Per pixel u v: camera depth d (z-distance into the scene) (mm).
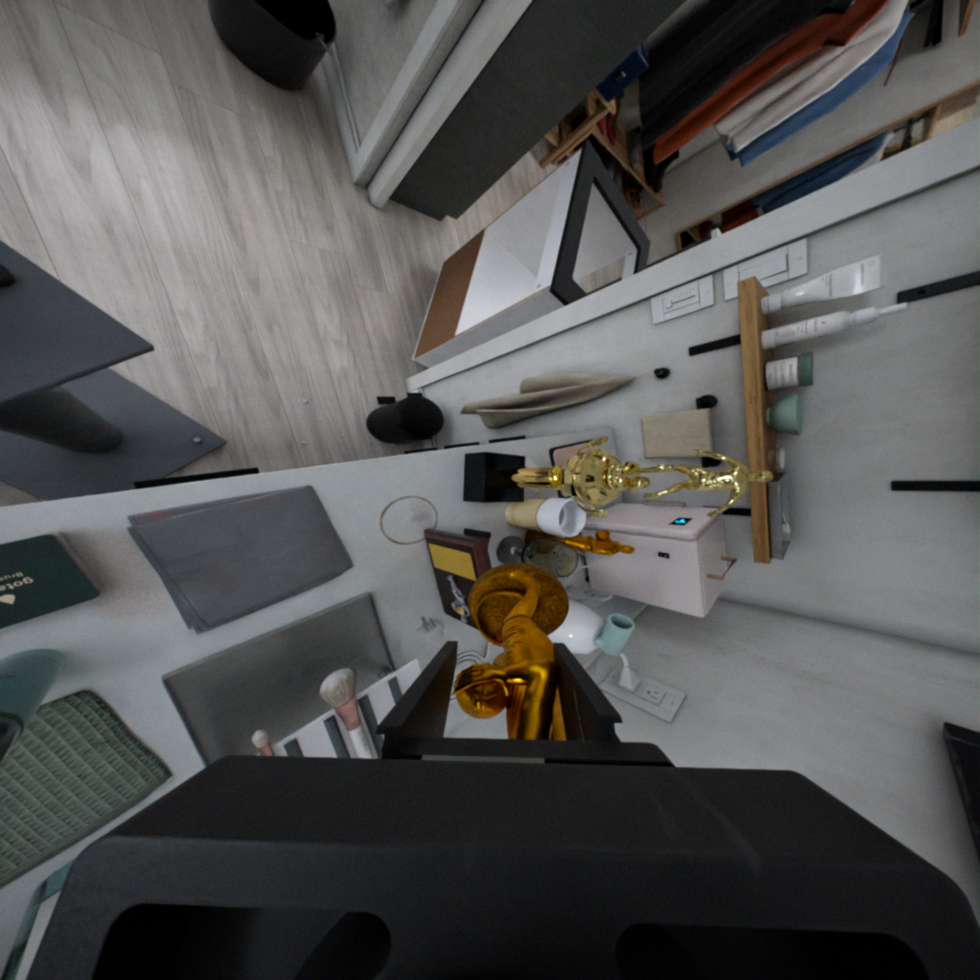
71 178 830
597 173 1025
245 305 1070
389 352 1406
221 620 320
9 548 228
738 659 597
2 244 243
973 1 1551
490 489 499
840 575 634
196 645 313
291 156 1157
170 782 301
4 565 227
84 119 844
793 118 1876
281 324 1138
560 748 65
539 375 976
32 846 244
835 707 480
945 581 544
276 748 281
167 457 939
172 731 302
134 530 281
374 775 51
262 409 1101
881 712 464
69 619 262
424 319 1521
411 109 1046
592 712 75
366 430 1339
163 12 940
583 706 84
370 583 427
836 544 625
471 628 542
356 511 414
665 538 605
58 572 242
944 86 1795
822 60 1629
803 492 636
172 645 302
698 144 2474
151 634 293
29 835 243
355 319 1308
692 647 643
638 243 1226
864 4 1433
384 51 1020
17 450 769
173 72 955
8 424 436
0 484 761
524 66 959
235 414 1053
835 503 609
